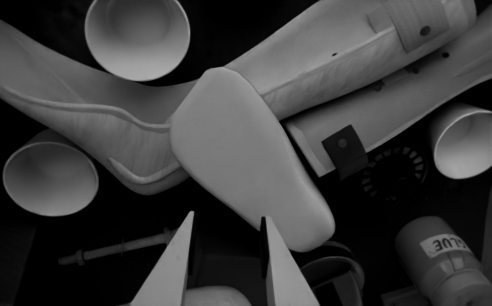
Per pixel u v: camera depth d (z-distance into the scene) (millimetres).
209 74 353
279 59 453
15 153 413
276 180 421
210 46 445
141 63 415
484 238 639
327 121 427
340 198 551
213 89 360
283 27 438
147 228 536
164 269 203
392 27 363
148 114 458
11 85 355
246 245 531
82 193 462
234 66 445
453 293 508
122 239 528
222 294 479
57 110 354
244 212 433
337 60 375
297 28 442
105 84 435
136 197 514
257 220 441
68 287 559
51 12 407
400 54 381
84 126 372
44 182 471
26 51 399
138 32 424
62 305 572
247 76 454
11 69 366
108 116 374
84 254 525
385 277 643
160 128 400
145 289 191
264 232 236
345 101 431
